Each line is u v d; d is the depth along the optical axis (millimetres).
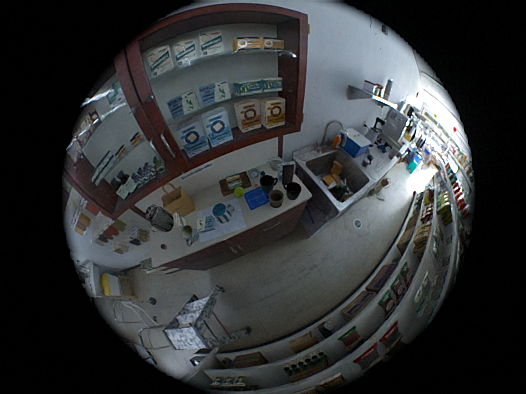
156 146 294
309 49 332
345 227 1499
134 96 127
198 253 674
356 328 429
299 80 343
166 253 563
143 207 599
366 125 1099
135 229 576
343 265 1220
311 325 786
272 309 1003
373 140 1036
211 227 629
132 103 137
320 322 742
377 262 1139
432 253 334
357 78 548
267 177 758
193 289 1098
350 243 1366
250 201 755
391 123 1164
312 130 886
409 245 732
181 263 691
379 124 1297
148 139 257
